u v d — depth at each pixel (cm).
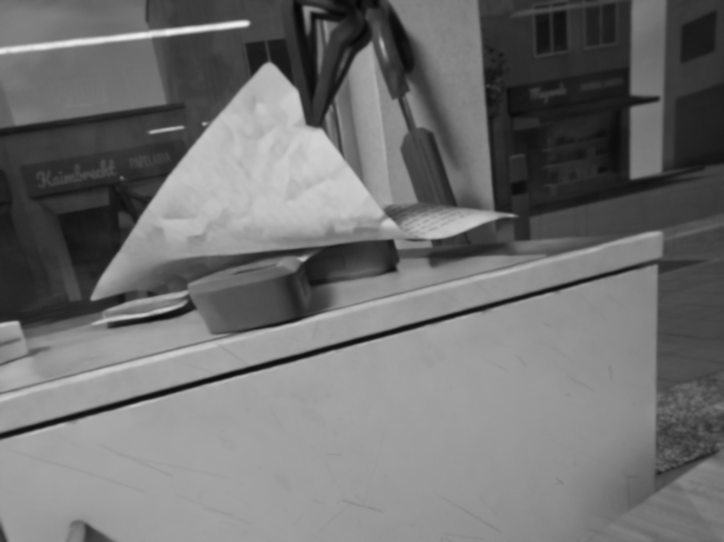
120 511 31.7
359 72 74.6
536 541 41.9
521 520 41.0
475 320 35.7
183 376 30.7
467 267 39.9
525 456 39.6
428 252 60.5
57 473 30.1
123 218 183.5
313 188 40.1
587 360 39.2
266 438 33.3
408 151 64.4
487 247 52.5
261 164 40.4
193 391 31.3
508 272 35.3
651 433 42.8
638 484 43.7
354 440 35.1
